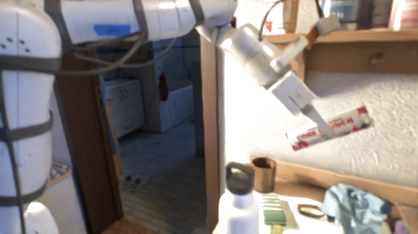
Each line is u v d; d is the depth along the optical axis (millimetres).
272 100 755
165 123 3498
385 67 577
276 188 731
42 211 477
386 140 638
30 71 281
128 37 344
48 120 342
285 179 776
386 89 604
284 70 401
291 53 360
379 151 654
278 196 668
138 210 1884
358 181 671
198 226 1699
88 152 1490
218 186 951
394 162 644
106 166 1633
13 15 249
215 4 383
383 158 654
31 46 269
